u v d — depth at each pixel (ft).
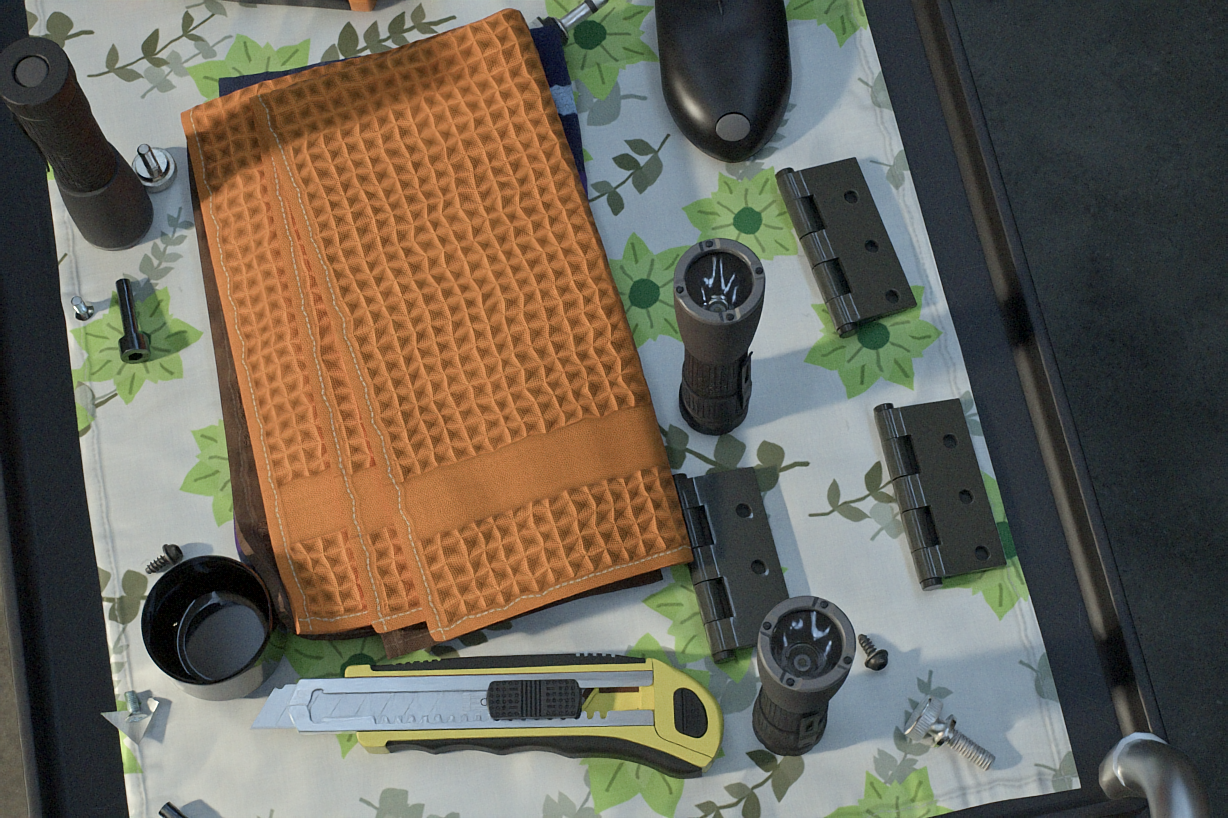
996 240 3.115
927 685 2.919
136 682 2.958
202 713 2.941
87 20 3.301
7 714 5.800
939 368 3.068
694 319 2.640
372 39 3.273
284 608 2.855
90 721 2.945
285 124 3.105
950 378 3.063
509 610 2.880
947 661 2.929
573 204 3.052
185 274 3.156
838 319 3.063
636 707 2.880
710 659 2.941
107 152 2.982
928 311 3.098
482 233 3.041
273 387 3.016
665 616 2.963
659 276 3.130
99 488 3.052
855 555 2.982
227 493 3.043
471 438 2.944
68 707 2.952
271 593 2.868
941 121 3.199
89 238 3.142
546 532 2.890
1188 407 5.972
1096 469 5.923
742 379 2.874
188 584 2.950
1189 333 6.044
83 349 3.122
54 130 2.832
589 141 3.205
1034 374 3.048
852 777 2.882
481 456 2.934
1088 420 5.970
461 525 2.894
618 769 2.896
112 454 3.068
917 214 3.148
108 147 2.989
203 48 3.278
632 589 2.977
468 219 3.050
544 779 2.895
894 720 2.905
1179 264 6.113
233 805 2.898
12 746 5.771
